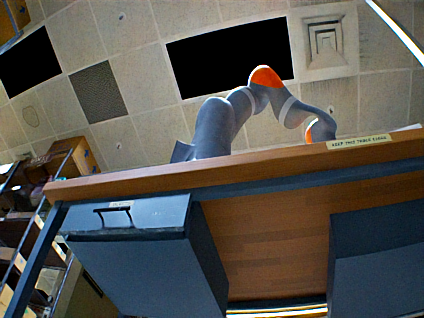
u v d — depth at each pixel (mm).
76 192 1017
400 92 2622
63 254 2406
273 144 3192
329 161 806
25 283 799
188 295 1013
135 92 3029
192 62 2771
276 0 2355
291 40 2525
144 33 2656
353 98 2757
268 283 1183
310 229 970
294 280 1153
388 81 2586
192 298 1022
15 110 3346
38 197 2482
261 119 3037
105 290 1103
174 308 1091
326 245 1009
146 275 974
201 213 959
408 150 746
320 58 2599
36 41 2757
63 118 3334
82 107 3229
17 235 2281
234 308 1278
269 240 1024
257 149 3252
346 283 875
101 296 4579
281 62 2662
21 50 2827
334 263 841
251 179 877
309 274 1120
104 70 2934
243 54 2668
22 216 2141
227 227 1010
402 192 834
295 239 1006
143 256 908
